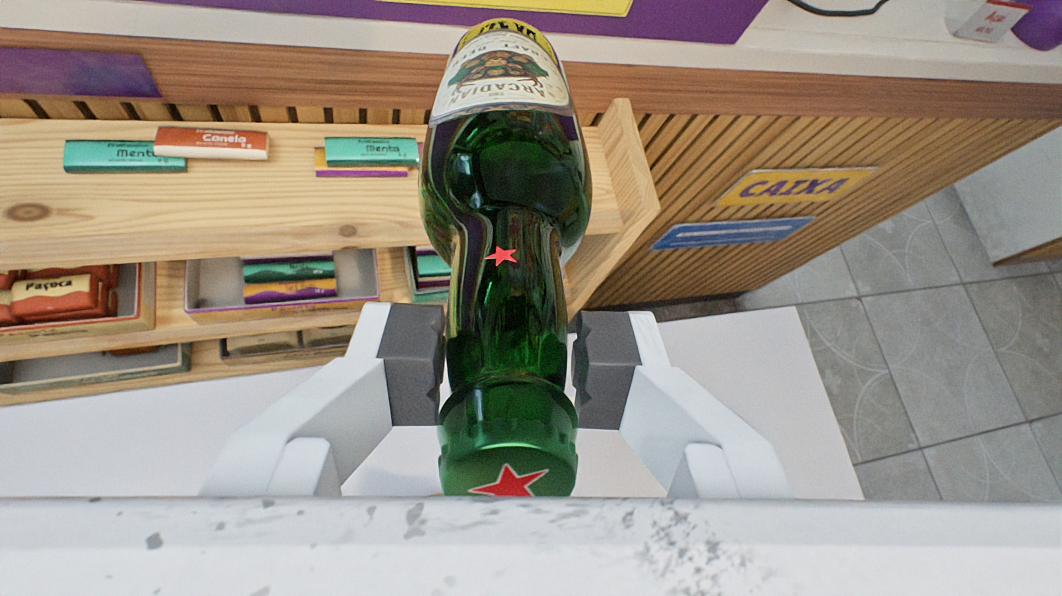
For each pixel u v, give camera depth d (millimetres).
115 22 349
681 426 86
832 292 1648
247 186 440
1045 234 1748
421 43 412
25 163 400
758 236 1004
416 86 458
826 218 1003
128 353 652
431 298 598
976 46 604
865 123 687
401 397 95
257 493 67
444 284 625
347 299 555
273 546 54
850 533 61
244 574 52
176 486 430
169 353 681
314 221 446
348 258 614
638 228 521
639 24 439
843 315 1629
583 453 531
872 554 59
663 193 773
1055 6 596
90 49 366
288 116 467
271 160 454
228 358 660
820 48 523
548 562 55
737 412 596
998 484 1568
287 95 439
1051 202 1726
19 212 388
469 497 62
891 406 1559
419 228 470
